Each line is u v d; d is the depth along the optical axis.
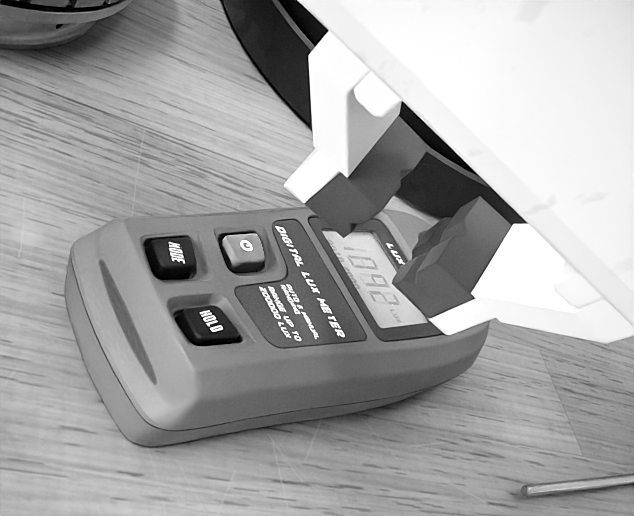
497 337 0.264
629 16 0.074
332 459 0.184
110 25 0.244
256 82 0.276
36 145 0.191
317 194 0.138
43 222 0.177
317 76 0.114
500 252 0.139
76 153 0.198
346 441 0.191
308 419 0.185
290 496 0.170
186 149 0.227
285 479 0.172
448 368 0.202
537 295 0.127
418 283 0.141
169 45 0.258
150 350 0.148
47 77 0.210
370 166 0.133
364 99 0.112
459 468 0.209
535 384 0.259
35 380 0.151
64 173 0.191
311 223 0.195
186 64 0.256
